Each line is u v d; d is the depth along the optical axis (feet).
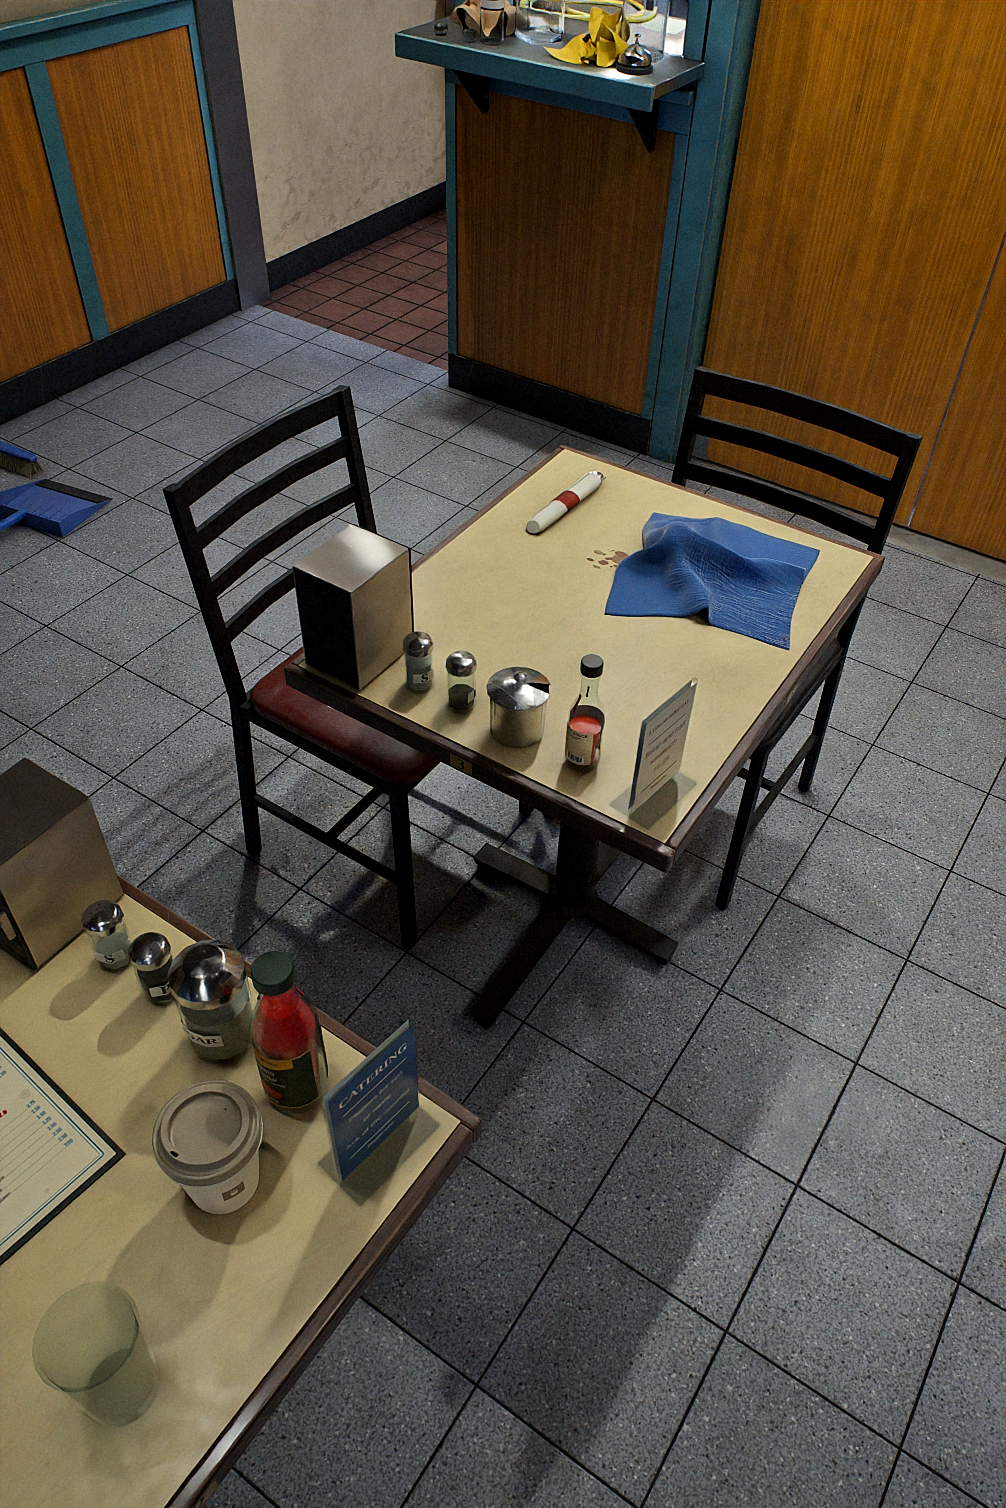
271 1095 3.474
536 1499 4.911
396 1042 3.161
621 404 11.126
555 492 6.189
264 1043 3.272
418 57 9.193
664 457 11.180
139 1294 3.146
